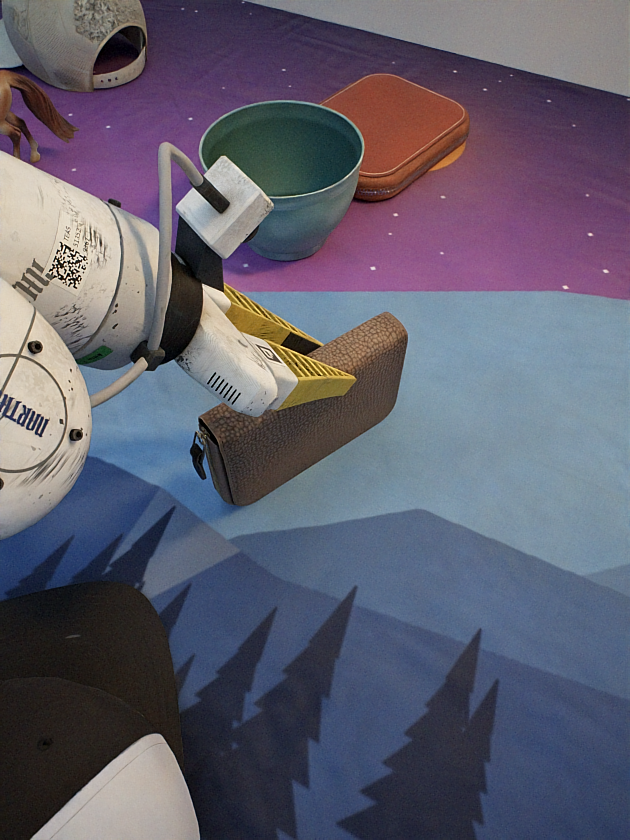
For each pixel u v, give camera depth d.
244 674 0.438
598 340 0.610
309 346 0.460
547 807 0.393
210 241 0.294
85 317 0.256
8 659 0.422
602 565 0.482
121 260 0.262
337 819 0.390
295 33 0.960
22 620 0.440
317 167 0.692
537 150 0.787
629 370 0.589
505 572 0.479
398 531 0.498
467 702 0.427
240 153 0.675
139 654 0.432
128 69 0.865
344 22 0.969
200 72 0.896
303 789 0.399
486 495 0.516
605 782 0.401
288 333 0.436
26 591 0.472
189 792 0.398
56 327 0.251
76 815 0.297
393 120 0.760
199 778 0.403
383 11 0.929
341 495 0.516
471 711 0.424
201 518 0.505
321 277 0.660
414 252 0.682
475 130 0.812
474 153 0.784
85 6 0.791
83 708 0.344
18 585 0.475
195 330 0.312
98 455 0.539
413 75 0.889
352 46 0.937
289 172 0.703
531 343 0.608
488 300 0.641
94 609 0.448
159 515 0.507
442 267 0.668
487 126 0.817
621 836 0.384
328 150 0.675
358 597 0.468
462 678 0.436
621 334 0.614
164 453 0.540
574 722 0.420
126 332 0.274
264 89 0.870
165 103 0.851
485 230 0.702
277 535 0.497
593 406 0.566
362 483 0.522
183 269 0.305
